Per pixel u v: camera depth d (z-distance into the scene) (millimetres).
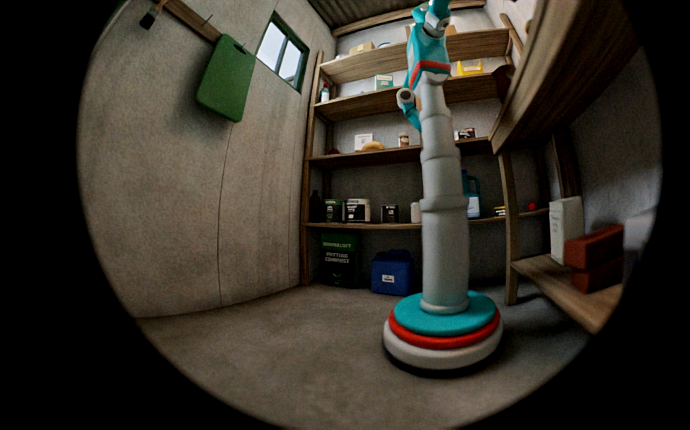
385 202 1385
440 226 553
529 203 1040
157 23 435
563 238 468
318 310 761
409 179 1376
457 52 1397
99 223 228
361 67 1613
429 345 359
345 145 1630
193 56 634
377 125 1584
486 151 1176
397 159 1318
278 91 1184
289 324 592
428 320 441
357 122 1655
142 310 259
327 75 1698
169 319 330
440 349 347
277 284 932
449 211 557
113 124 321
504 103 632
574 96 493
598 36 243
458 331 363
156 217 448
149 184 446
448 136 653
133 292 260
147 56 426
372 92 1313
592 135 542
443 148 624
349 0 1593
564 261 330
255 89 1003
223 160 786
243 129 914
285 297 862
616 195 386
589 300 189
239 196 843
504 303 648
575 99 509
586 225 566
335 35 1958
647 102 215
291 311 712
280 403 187
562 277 358
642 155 258
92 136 240
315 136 1537
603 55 286
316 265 1300
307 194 1275
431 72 713
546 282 373
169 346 210
